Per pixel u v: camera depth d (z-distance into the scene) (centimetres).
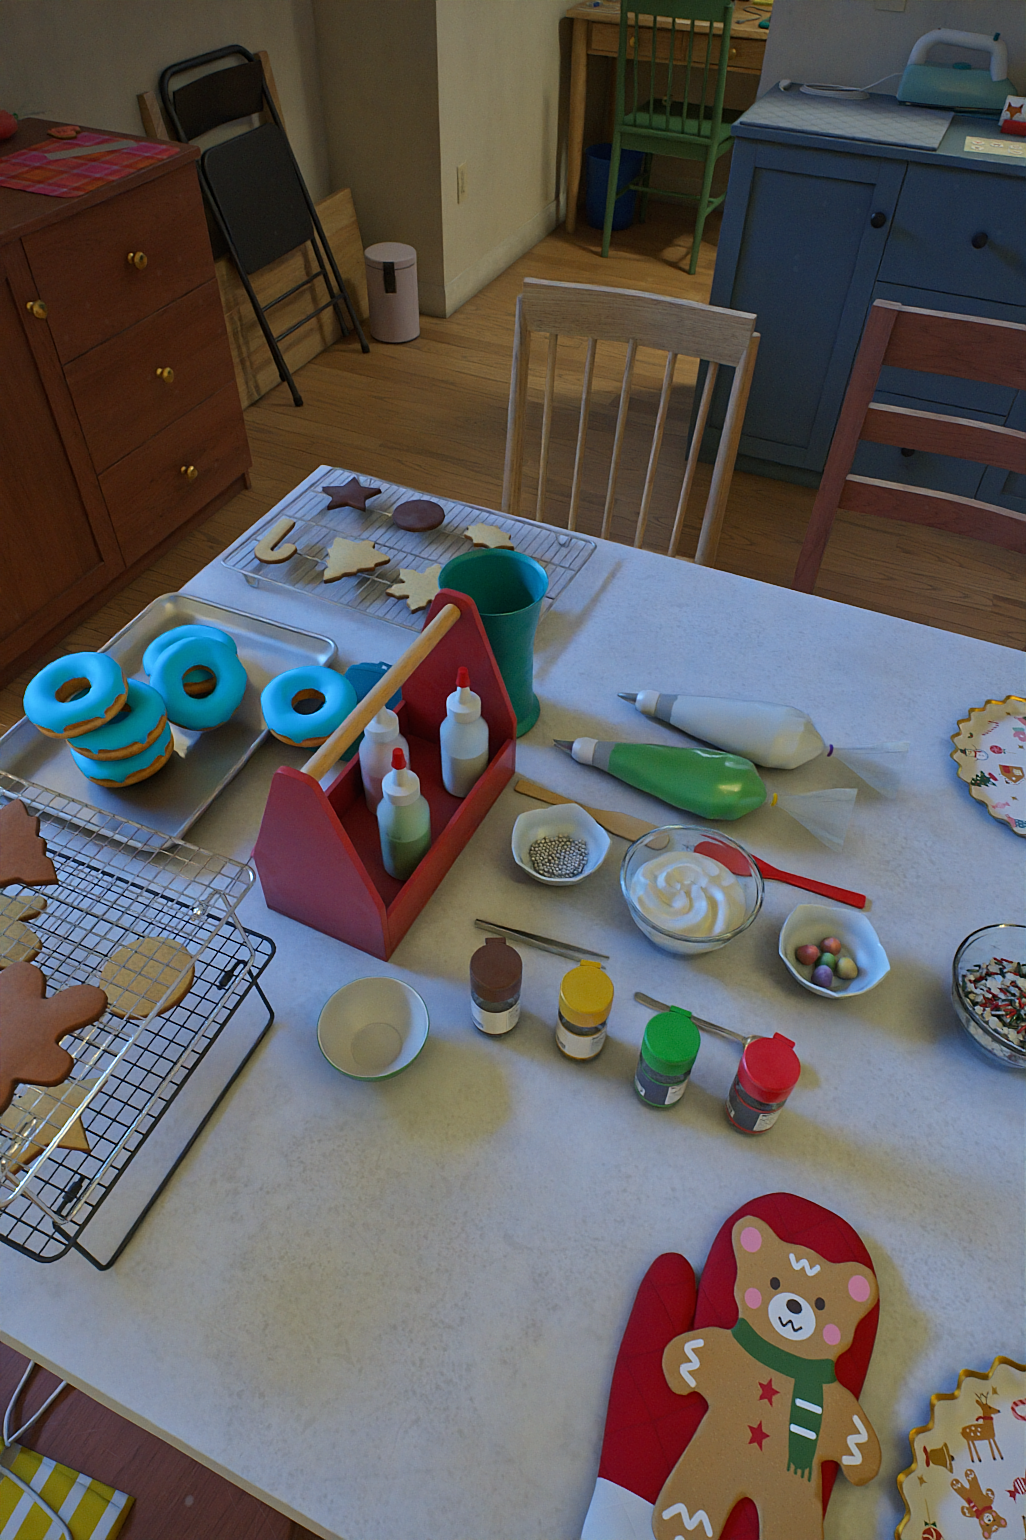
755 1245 67.3
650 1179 72.3
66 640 229.7
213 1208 70.4
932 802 98.1
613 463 170.5
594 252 401.2
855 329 244.5
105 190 195.8
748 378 154.2
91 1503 82.8
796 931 85.2
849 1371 62.8
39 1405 87.9
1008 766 101.5
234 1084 76.8
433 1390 63.0
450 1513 58.7
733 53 348.0
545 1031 80.3
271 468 283.1
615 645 113.9
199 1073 77.4
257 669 109.9
